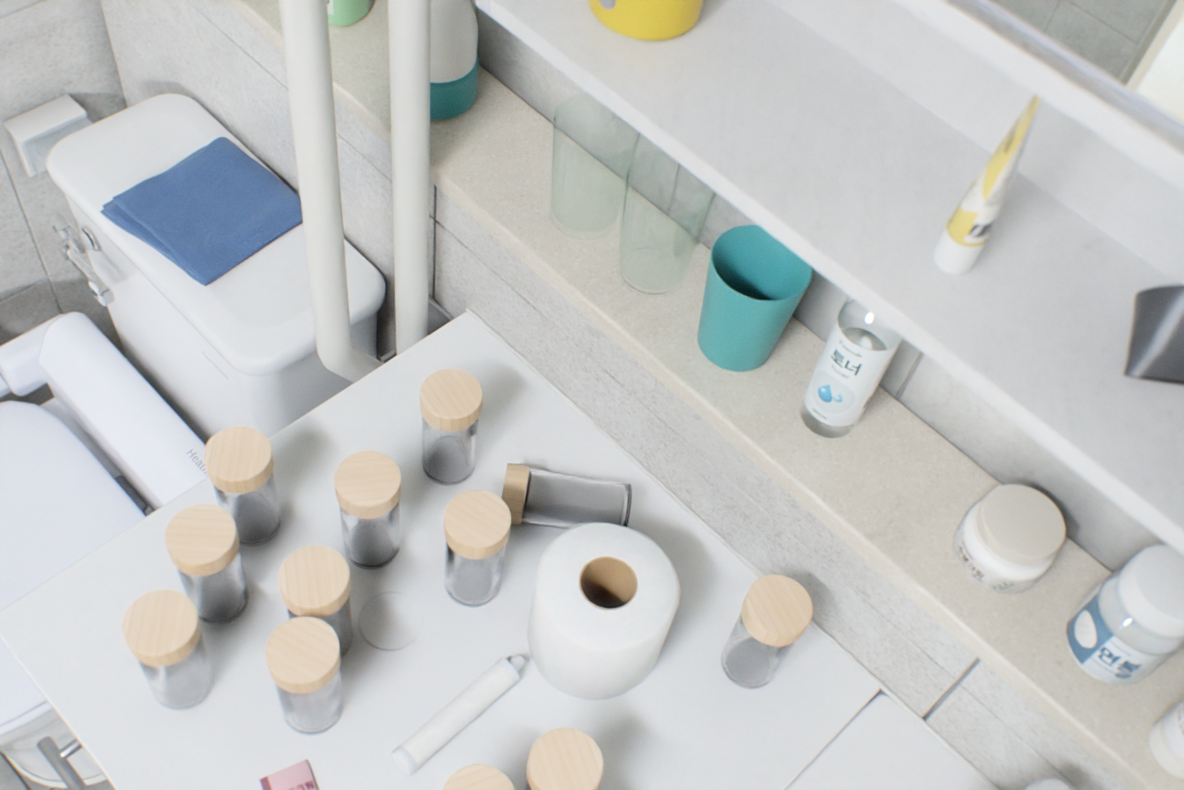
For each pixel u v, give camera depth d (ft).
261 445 3.059
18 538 4.494
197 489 3.367
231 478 2.996
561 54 2.528
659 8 2.498
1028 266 2.324
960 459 3.065
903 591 2.893
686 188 3.315
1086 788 2.856
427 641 3.189
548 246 3.318
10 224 5.100
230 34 4.017
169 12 4.279
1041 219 2.403
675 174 3.318
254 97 4.147
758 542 3.329
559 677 3.080
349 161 3.885
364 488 3.022
